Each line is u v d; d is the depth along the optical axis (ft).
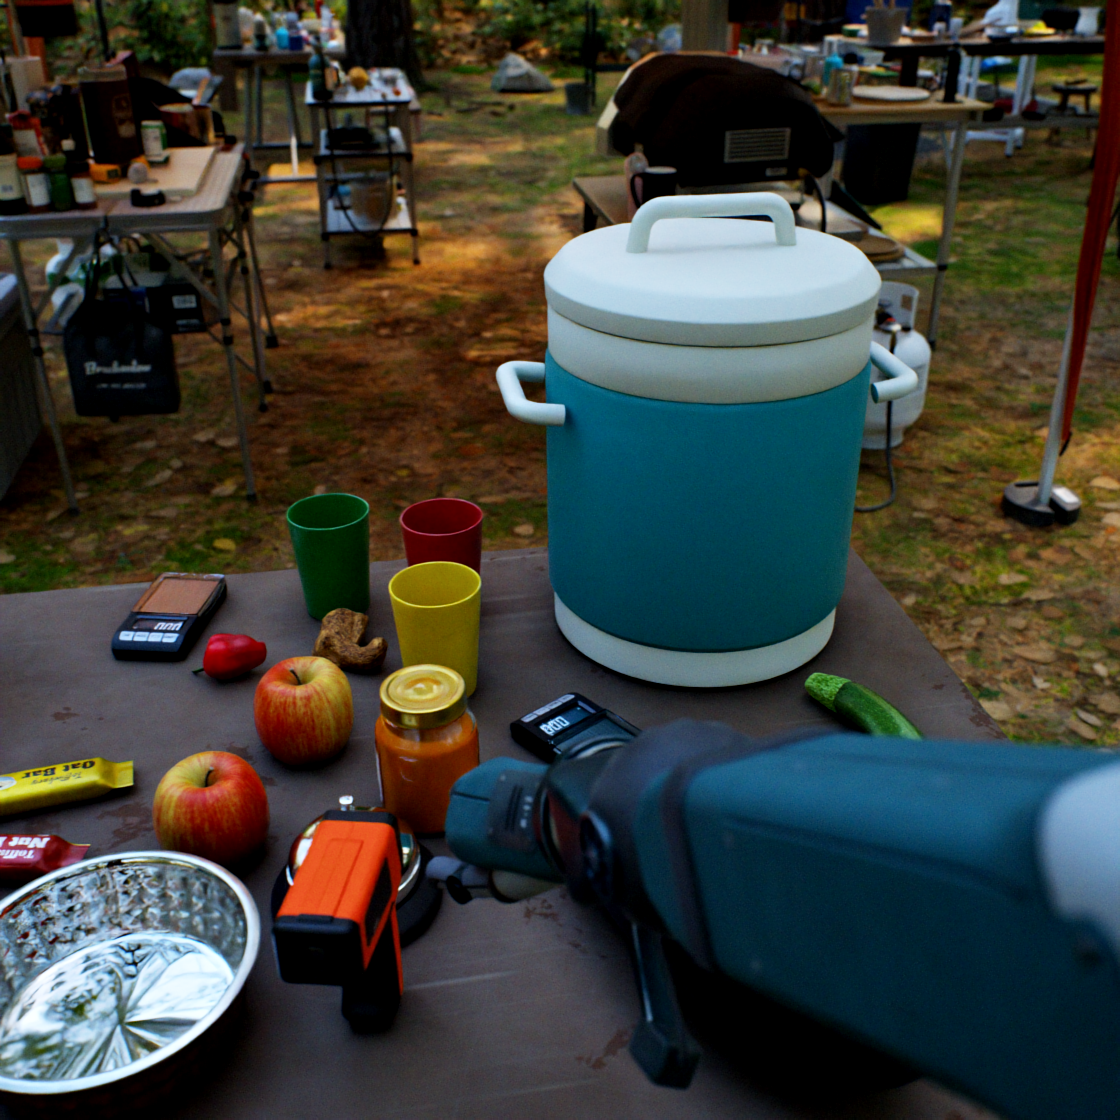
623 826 1.278
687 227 3.268
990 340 14.720
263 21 21.383
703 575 3.048
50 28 10.780
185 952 2.423
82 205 9.359
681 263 2.935
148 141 10.494
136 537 10.135
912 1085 2.160
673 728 1.349
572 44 41.417
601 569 3.162
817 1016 0.935
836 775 0.943
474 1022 2.284
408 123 16.961
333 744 2.935
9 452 10.978
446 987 2.359
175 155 11.170
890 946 0.800
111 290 9.877
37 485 11.068
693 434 2.864
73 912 2.403
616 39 42.123
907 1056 0.807
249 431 12.193
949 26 22.649
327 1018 2.293
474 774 1.857
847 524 3.239
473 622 3.110
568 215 20.798
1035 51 22.047
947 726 3.109
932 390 13.193
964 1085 0.745
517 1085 2.162
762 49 14.976
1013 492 10.539
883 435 11.748
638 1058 1.500
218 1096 2.143
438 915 2.528
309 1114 2.111
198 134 12.791
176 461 11.532
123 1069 1.968
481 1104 2.127
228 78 31.279
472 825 1.814
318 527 3.622
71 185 9.346
